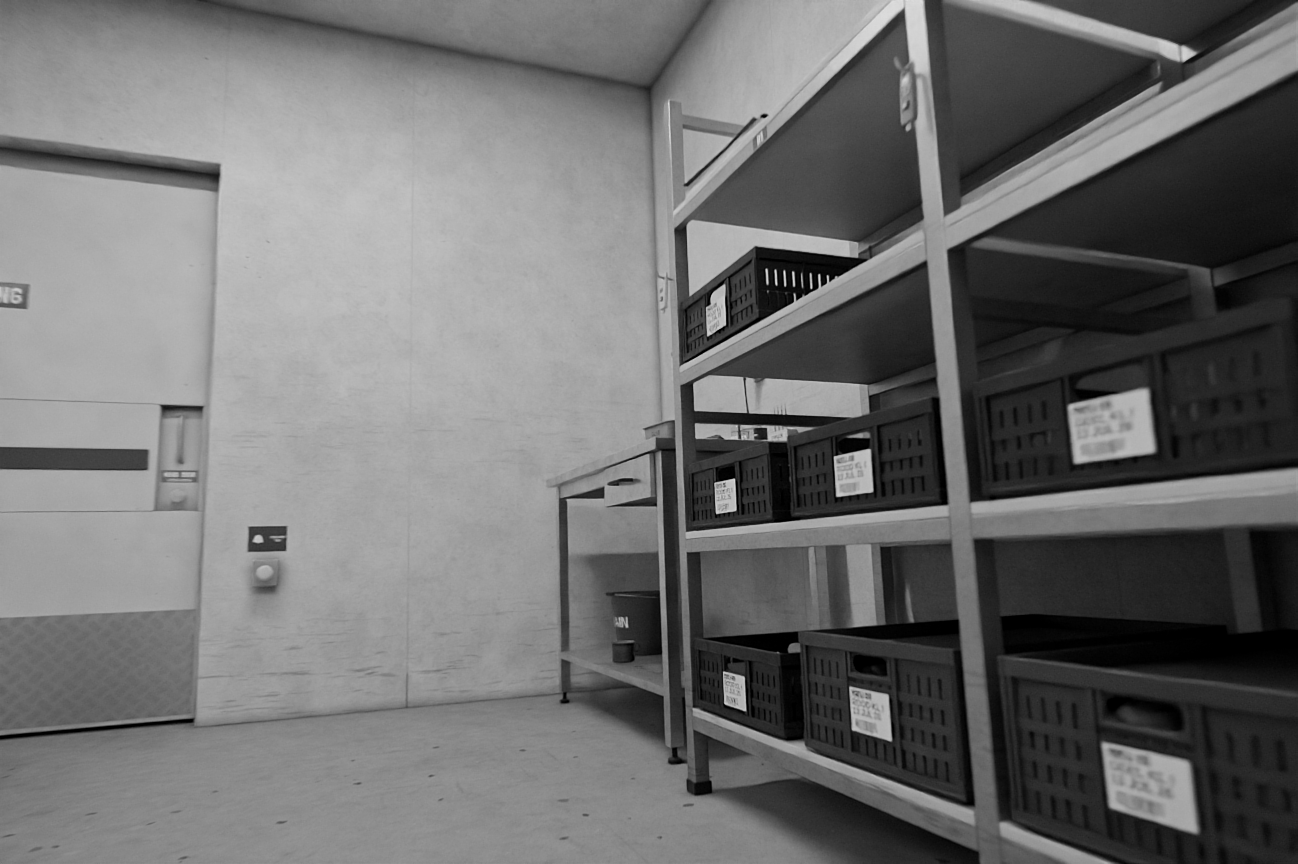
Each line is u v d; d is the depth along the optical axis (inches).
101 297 125.81
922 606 84.72
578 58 151.06
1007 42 56.80
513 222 146.79
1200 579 58.04
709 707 73.68
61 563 118.76
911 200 81.92
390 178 139.83
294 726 115.52
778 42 115.26
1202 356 33.35
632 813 71.09
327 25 139.70
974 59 58.66
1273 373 30.80
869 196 80.70
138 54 128.19
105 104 125.38
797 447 61.32
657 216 156.17
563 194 151.23
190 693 122.09
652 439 91.51
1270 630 50.52
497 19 139.53
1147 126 35.50
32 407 120.37
